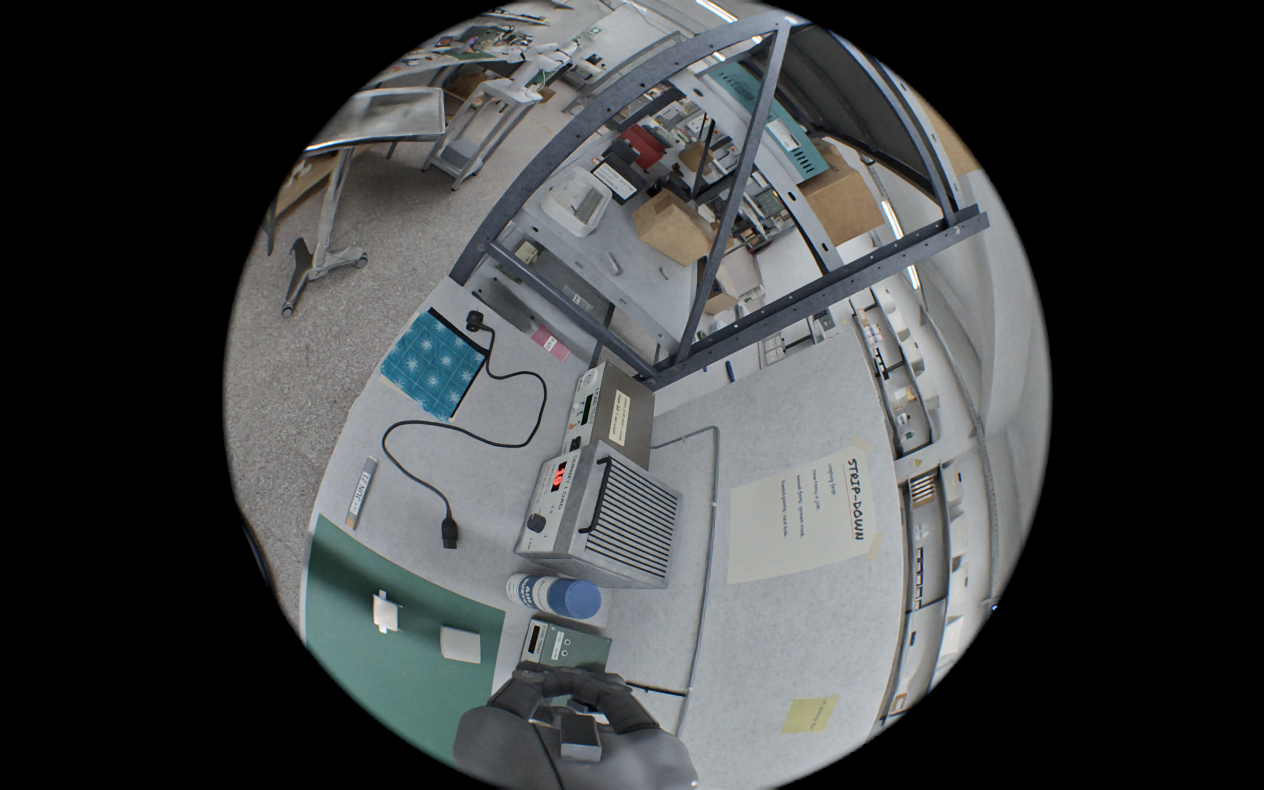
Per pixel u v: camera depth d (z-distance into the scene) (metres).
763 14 0.168
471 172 1.771
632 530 0.565
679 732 0.355
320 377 0.944
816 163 0.482
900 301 3.554
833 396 0.588
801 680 0.318
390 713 0.194
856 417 0.527
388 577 0.384
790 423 0.636
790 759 0.188
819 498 0.505
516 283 1.161
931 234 0.452
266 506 0.526
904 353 2.907
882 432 0.471
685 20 2.747
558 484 0.599
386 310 1.285
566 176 0.734
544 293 0.763
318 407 0.909
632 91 0.379
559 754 0.062
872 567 0.364
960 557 1.576
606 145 1.103
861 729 0.156
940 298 2.972
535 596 0.468
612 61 3.936
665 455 0.850
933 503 2.180
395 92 0.493
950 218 0.370
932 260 3.009
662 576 0.572
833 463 0.519
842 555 0.416
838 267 0.620
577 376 0.873
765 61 0.800
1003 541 1.128
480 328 0.690
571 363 1.226
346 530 0.360
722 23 1.741
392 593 0.374
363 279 1.200
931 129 0.236
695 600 0.557
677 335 0.883
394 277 1.350
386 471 0.463
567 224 0.705
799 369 0.686
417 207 1.529
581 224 0.703
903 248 0.516
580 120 0.432
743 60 0.842
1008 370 1.185
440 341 0.621
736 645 0.442
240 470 0.425
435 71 1.223
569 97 3.921
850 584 0.376
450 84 1.700
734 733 0.304
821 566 0.432
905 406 2.965
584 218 0.746
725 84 0.390
